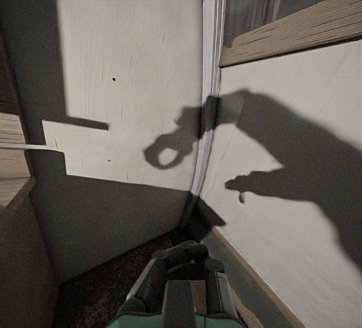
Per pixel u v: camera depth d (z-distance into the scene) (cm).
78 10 24.3
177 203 92.8
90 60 28.7
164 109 46.1
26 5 21.1
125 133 42.4
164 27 33.4
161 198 76.7
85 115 33.5
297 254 45.7
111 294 66.3
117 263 79.8
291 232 45.3
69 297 61.3
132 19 29.2
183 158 68.3
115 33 28.8
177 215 104.6
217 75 46.2
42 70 25.6
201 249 13.0
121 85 34.7
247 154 50.6
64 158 36.0
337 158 29.5
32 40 23.1
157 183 66.7
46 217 42.0
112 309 61.7
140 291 7.6
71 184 41.0
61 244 51.4
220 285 9.1
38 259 39.5
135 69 34.6
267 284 59.1
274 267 54.8
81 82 29.8
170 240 105.5
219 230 83.1
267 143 42.1
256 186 52.0
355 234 31.6
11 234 26.8
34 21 22.3
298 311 49.6
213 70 44.1
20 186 27.4
